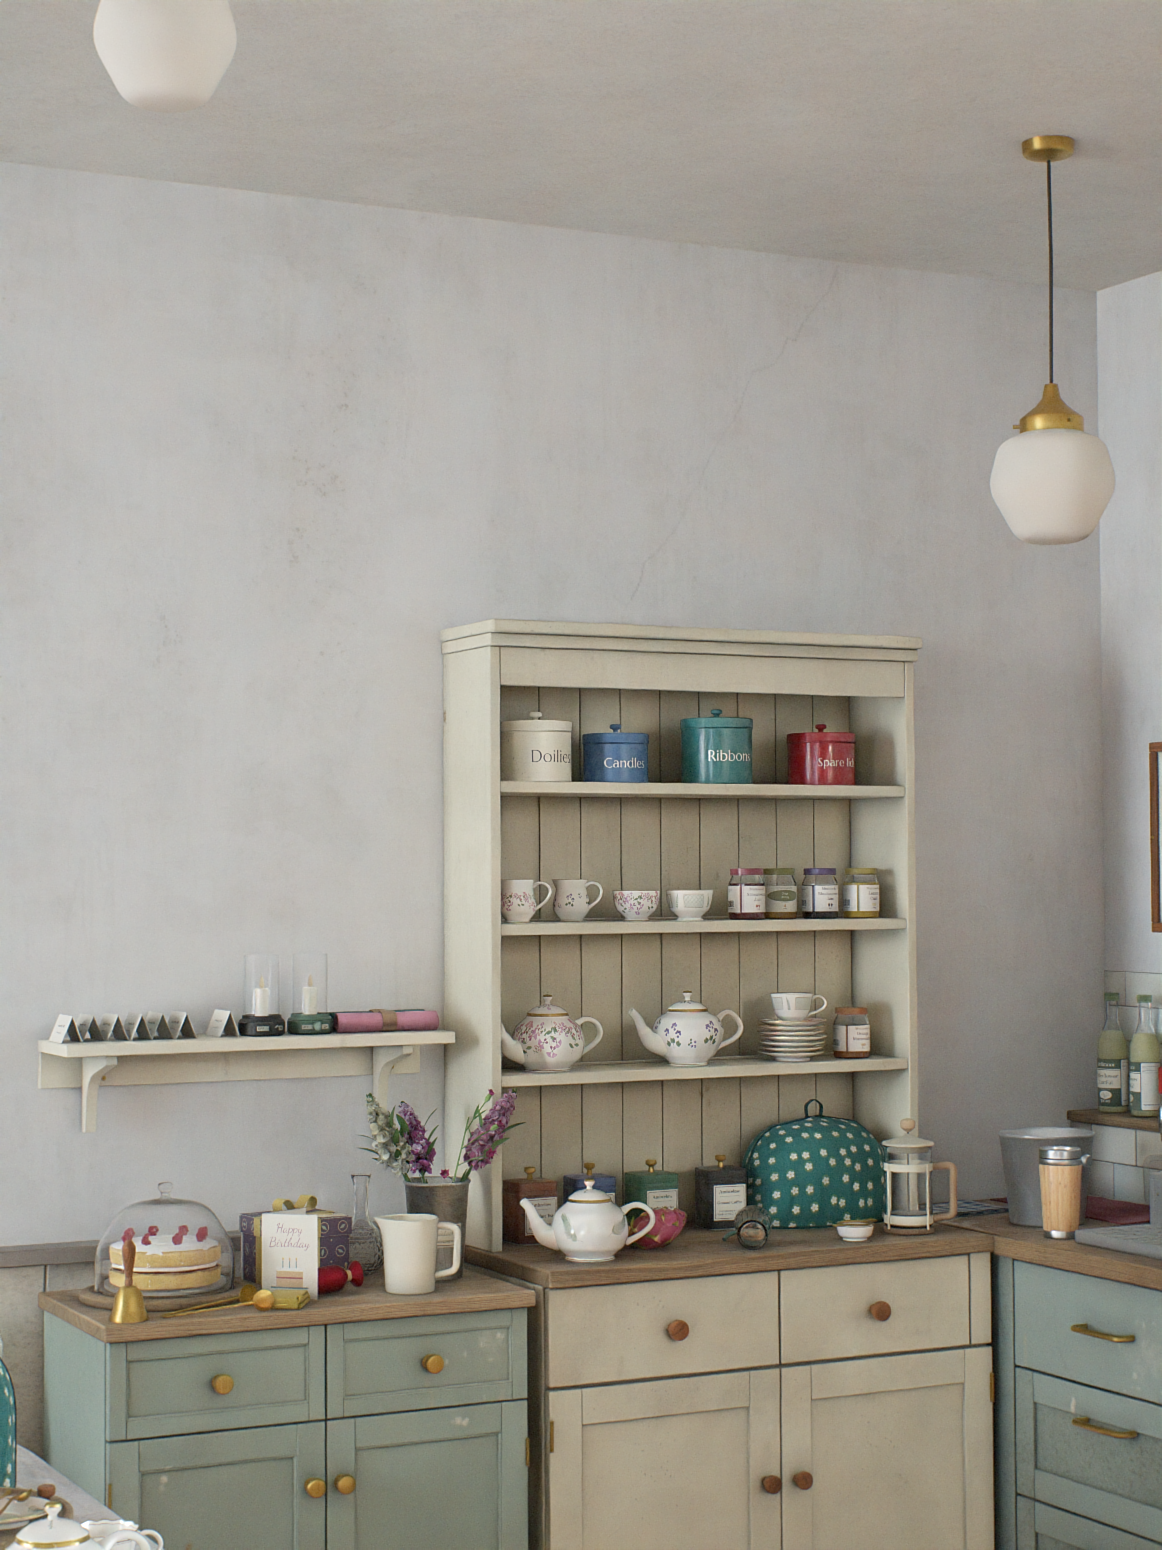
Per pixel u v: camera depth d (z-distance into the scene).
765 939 5.533
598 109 4.562
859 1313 5.062
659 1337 4.864
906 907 5.447
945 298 5.821
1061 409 4.716
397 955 5.170
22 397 4.874
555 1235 4.878
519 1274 4.864
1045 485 4.652
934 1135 5.723
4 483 4.852
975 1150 5.770
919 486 5.770
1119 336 5.935
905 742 5.459
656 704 5.436
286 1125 5.052
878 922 5.414
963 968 5.774
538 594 5.339
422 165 4.915
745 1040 5.501
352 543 5.160
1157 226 5.409
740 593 5.554
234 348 5.065
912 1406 5.117
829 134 4.724
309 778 5.101
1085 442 4.670
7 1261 4.725
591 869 5.354
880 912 5.534
